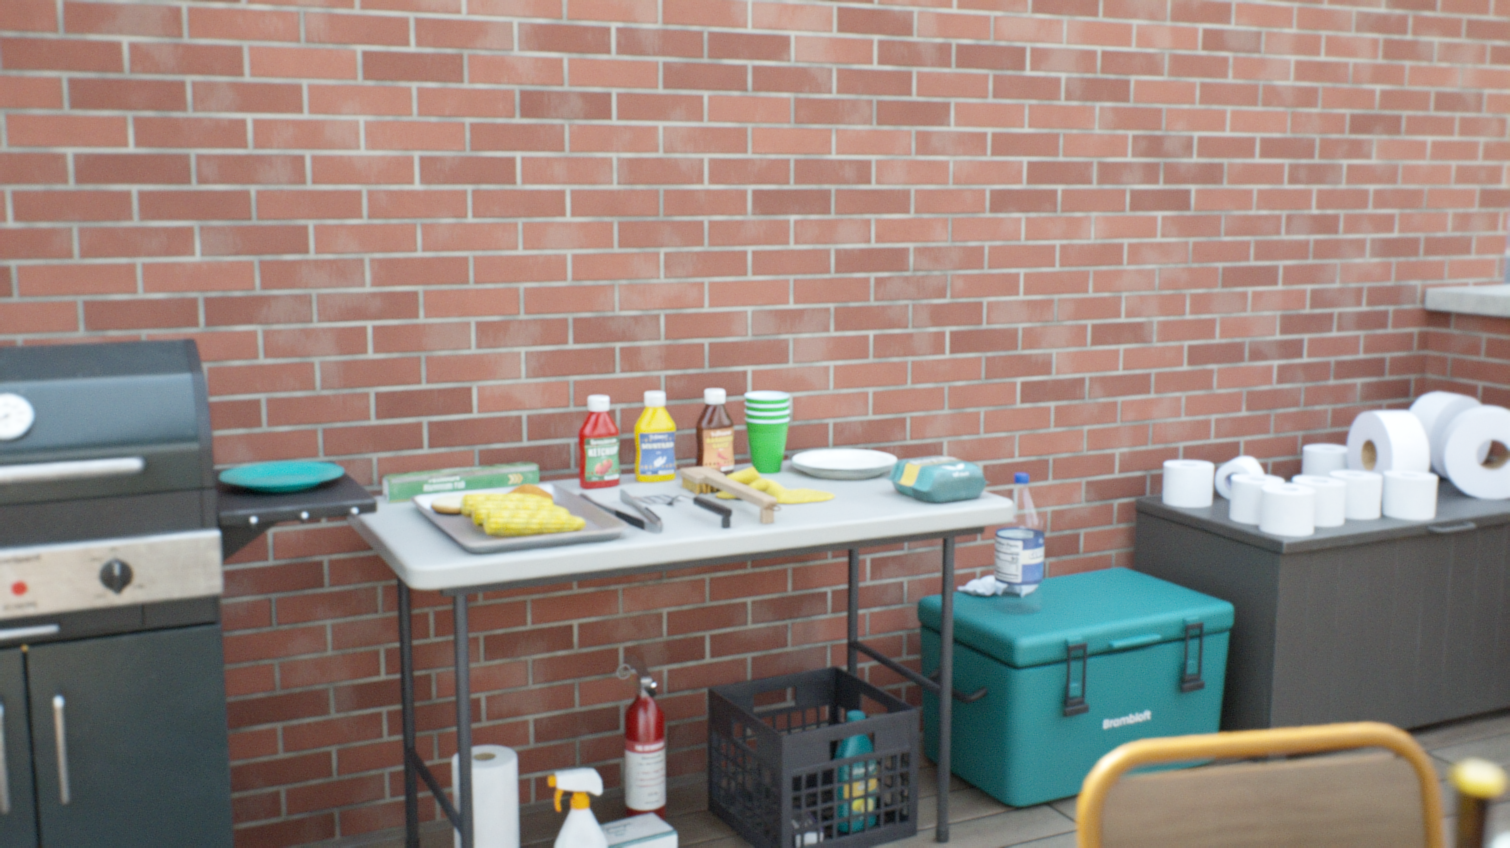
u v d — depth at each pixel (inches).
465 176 121.77
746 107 131.58
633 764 126.43
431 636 125.99
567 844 110.74
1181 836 62.39
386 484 117.82
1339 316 165.74
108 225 110.86
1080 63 146.14
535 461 127.77
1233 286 158.53
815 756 119.95
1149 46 149.42
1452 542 146.55
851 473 126.81
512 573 101.03
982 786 133.82
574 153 125.44
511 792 113.26
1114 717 133.61
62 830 90.09
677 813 130.34
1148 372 155.21
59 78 108.11
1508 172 174.08
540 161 124.28
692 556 106.69
